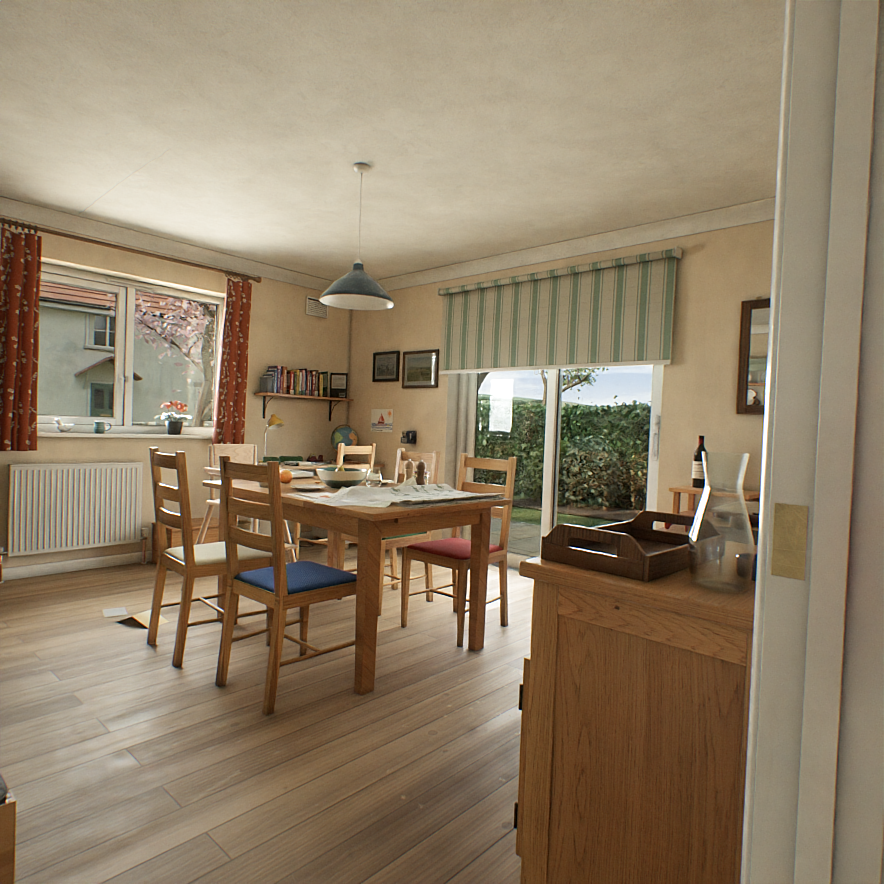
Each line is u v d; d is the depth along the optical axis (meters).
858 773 0.607
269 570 2.528
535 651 1.126
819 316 0.633
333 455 5.707
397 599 3.738
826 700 0.616
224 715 2.191
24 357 3.731
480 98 2.368
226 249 4.618
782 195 0.664
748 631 0.876
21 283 3.699
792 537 0.648
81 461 4.125
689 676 0.937
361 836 1.577
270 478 2.184
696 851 0.927
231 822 1.612
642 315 3.756
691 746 0.934
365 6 1.872
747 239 3.383
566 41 2.002
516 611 3.586
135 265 4.325
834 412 0.613
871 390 0.602
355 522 2.448
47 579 3.880
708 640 0.914
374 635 2.424
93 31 2.047
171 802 1.685
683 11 1.840
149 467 4.461
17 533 3.808
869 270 0.604
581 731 1.064
